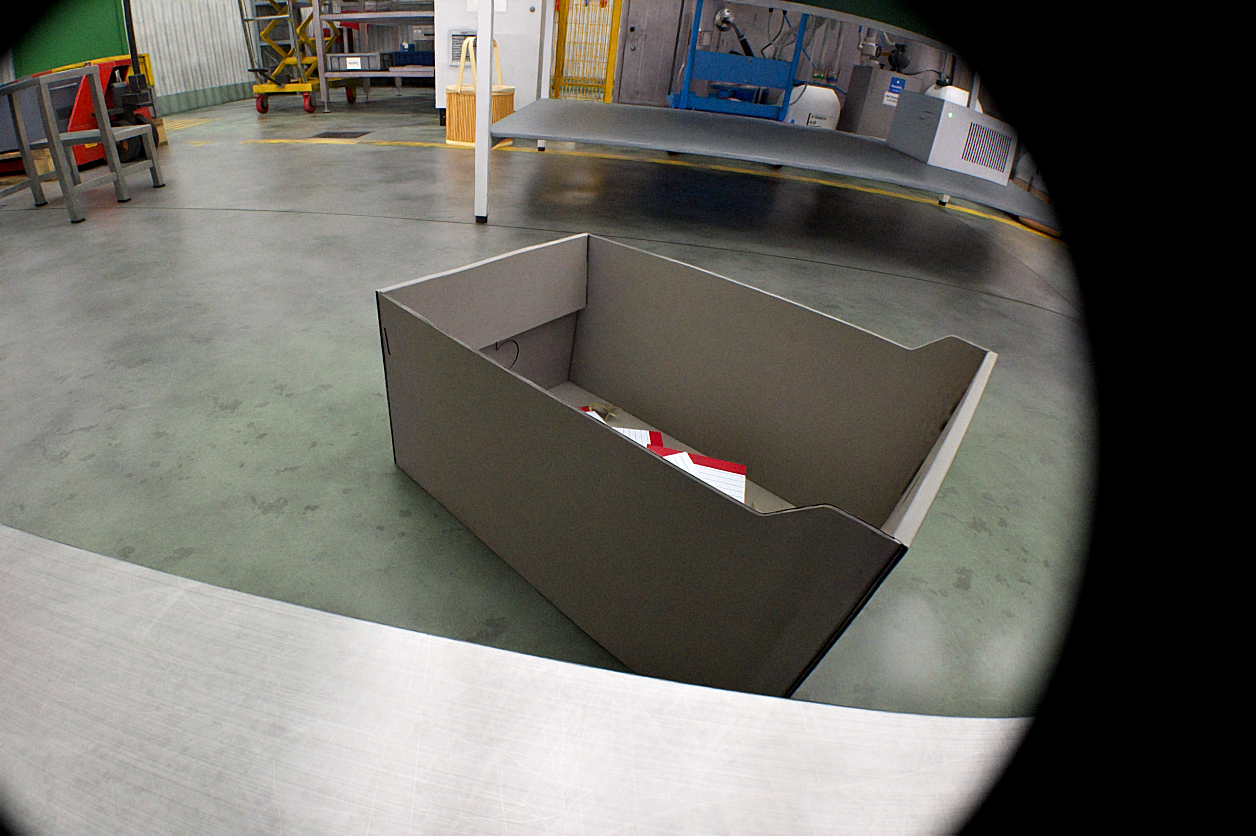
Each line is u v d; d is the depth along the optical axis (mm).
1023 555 534
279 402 743
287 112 3791
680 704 189
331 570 516
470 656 204
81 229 1443
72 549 237
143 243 1313
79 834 144
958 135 1439
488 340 619
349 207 1561
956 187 1209
